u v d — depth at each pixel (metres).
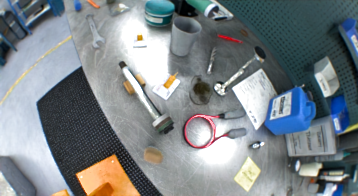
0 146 0.572
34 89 0.977
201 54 0.359
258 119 0.331
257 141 0.302
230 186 0.261
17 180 0.484
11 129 0.733
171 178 0.248
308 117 0.194
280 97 0.305
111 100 0.273
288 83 0.429
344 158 0.187
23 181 0.564
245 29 0.471
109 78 0.287
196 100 0.311
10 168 0.504
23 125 0.821
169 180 0.246
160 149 0.263
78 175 0.861
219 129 0.300
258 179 0.277
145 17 0.349
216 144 0.287
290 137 0.315
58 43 1.215
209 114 0.306
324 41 0.201
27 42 1.099
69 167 0.869
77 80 1.129
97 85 0.277
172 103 0.298
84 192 0.832
